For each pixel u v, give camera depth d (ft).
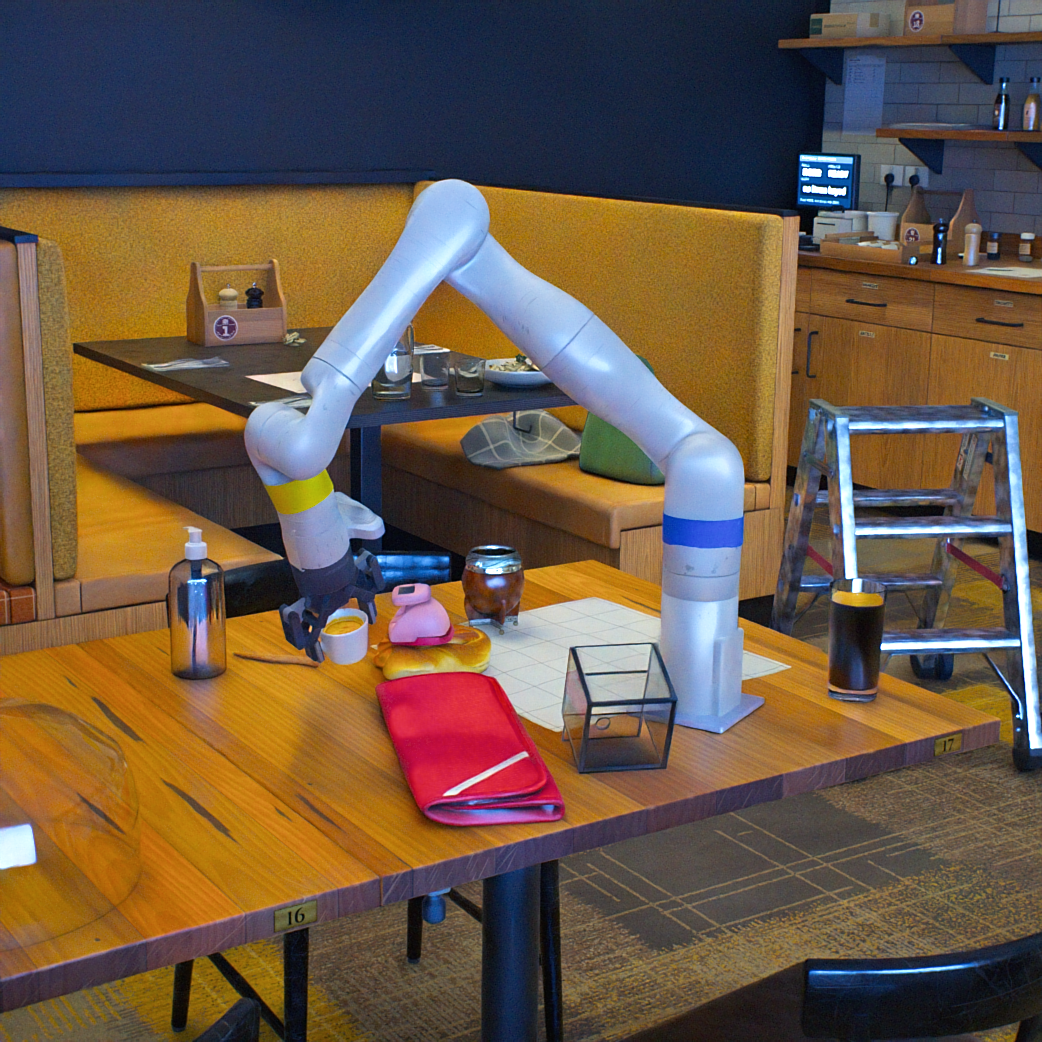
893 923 10.611
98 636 12.521
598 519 14.963
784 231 15.206
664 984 9.845
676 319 16.230
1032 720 12.866
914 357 19.828
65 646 7.766
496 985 7.632
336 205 19.631
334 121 19.804
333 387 6.483
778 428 15.635
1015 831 11.957
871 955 10.219
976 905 10.870
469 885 11.009
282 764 6.444
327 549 6.788
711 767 6.464
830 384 21.015
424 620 7.289
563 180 21.622
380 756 6.528
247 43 19.073
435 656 7.291
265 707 7.028
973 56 20.597
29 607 12.190
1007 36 19.526
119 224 18.339
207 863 5.631
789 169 23.537
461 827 5.915
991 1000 5.130
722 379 15.783
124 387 18.726
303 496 6.612
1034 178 20.507
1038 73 20.302
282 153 19.542
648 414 6.854
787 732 6.828
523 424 17.154
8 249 11.631
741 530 6.758
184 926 5.217
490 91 20.813
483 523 16.780
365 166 20.123
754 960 10.131
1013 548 13.041
